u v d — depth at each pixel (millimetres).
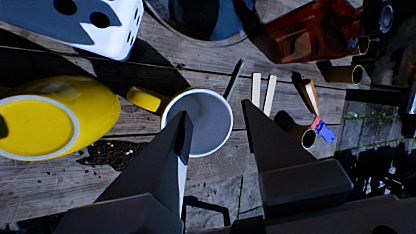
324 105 486
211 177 346
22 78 196
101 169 251
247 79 345
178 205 79
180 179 86
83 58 219
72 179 236
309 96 411
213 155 339
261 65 354
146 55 253
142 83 256
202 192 1236
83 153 235
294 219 57
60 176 229
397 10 1062
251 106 101
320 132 490
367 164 2547
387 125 2645
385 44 766
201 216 1270
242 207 1457
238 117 351
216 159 344
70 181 235
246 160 383
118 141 253
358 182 2148
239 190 1406
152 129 275
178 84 282
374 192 2903
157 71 263
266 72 366
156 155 78
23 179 212
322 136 510
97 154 242
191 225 1242
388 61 754
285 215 58
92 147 239
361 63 1055
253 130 83
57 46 206
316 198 53
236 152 365
